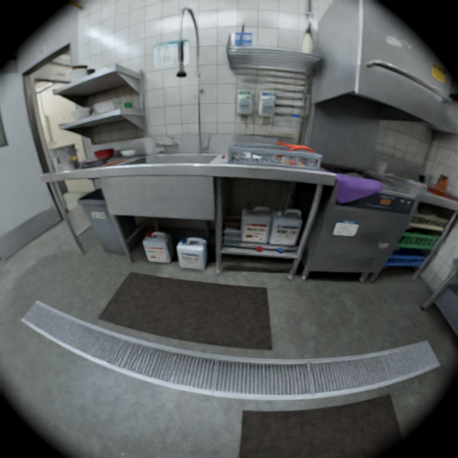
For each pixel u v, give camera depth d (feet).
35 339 2.202
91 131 4.338
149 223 6.063
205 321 3.095
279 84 3.356
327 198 2.816
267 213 3.774
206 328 2.972
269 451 1.325
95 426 1.368
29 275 3.581
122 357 2.387
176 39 2.917
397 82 1.471
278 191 4.877
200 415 1.765
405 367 1.898
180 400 1.925
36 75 3.721
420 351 2.031
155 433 1.485
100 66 3.242
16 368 1.592
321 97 2.824
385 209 2.583
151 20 2.596
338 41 1.786
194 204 3.057
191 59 3.205
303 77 3.170
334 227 2.946
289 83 3.307
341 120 3.389
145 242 4.114
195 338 2.791
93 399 1.691
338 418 1.542
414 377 1.670
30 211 4.892
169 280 3.955
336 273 4.161
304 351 2.553
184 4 2.367
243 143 3.955
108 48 2.962
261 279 4.051
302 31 2.531
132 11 2.399
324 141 3.745
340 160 3.925
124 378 2.082
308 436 1.422
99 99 3.790
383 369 2.023
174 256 4.727
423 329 2.387
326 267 3.501
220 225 3.406
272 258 4.718
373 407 1.522
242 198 5.137
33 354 1.947
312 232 3.406
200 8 2.433
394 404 1.443
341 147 3.743
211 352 2.599
